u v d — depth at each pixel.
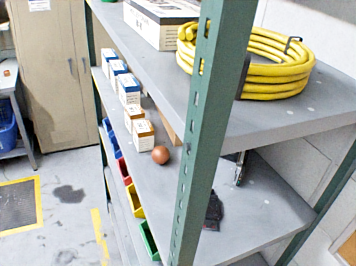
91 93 2.351
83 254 1.782
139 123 0.837
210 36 0.235
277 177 0.819
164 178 0.763
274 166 0.864
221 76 0.254
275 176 0.821
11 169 2.335
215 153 0.324
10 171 2.313
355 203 0.609
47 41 1.944
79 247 1.821
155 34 0.553
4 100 2.414
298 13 0.672
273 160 0.863
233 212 0.689
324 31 0.612
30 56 1.950
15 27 1.777
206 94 0.260
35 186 2.210
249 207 0.709
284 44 0.529
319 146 0.689
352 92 0.485
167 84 0.428
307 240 0.779
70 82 2.212
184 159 0.347
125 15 0.713
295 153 0.770
